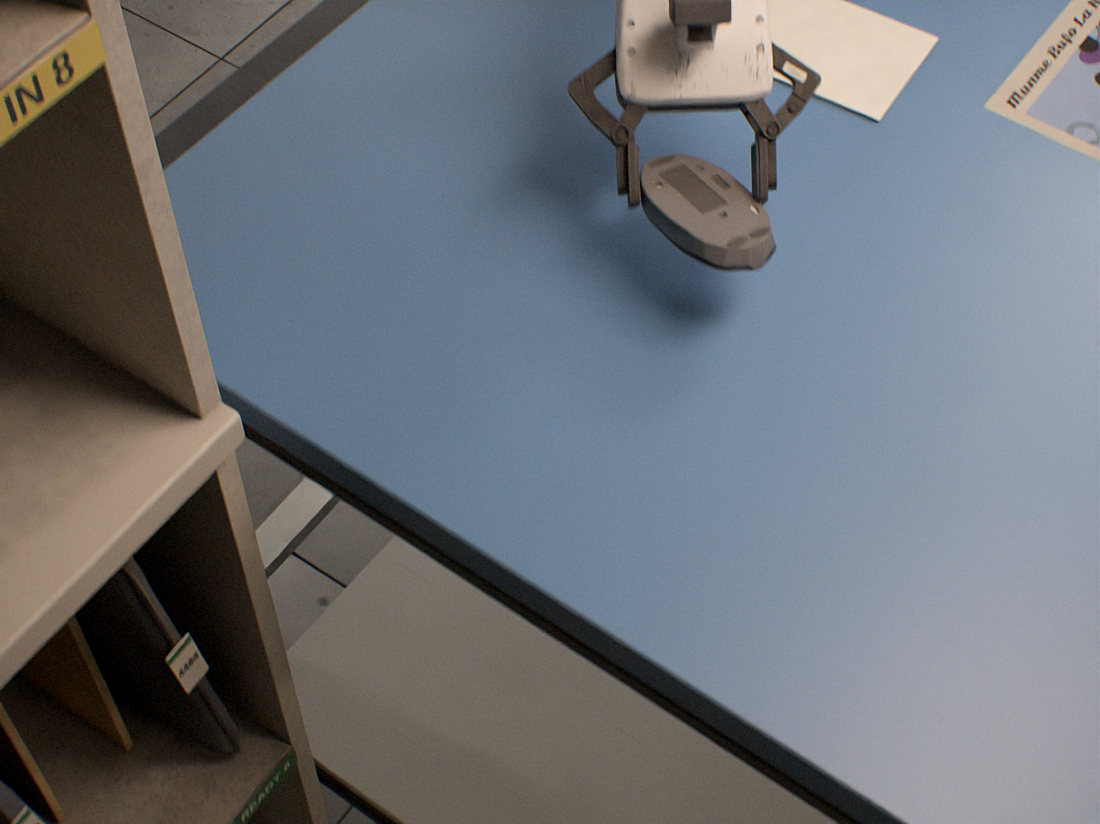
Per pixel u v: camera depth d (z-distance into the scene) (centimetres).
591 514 102.5
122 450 98.3
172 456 98.1
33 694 138.4
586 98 108.9
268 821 158.3
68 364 102.0
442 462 104.7
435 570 170.9
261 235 115.8
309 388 108.1
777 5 129.9
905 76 125.3
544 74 125.6
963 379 108.9
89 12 74.6
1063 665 96.7
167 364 96.8
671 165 110.4
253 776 134.3
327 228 116.3
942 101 124.3
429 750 159.2
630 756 159.0
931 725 94.4
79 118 82.2
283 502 202.9
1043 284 113.8
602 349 110.1
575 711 161.7
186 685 119.4
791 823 155.2
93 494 96.5
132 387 101.0
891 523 102.3
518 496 103.3
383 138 121.5
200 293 112.7
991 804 91.6
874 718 94.6
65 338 103.2
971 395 108.2
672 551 101.0
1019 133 122.4
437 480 103.9
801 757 93.3
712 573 100.1
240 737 136.3
